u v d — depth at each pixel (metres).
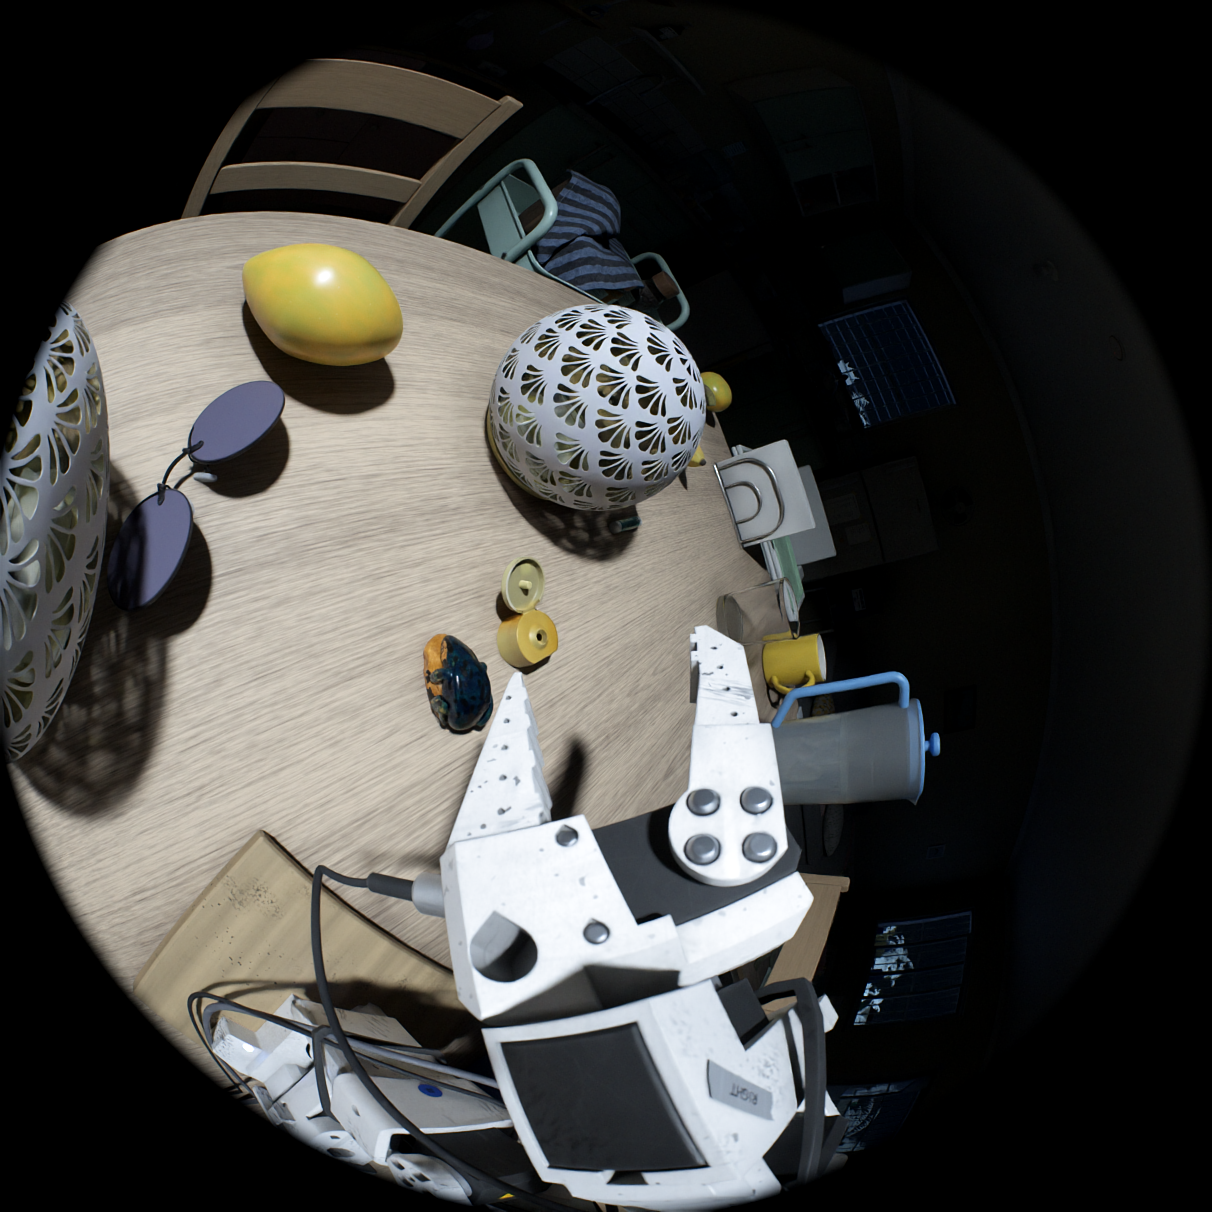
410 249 0.220
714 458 0.649
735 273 1.726
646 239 1.343
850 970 2.128
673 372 0.206
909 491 1.767
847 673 2.539
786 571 0.905
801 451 2.107
